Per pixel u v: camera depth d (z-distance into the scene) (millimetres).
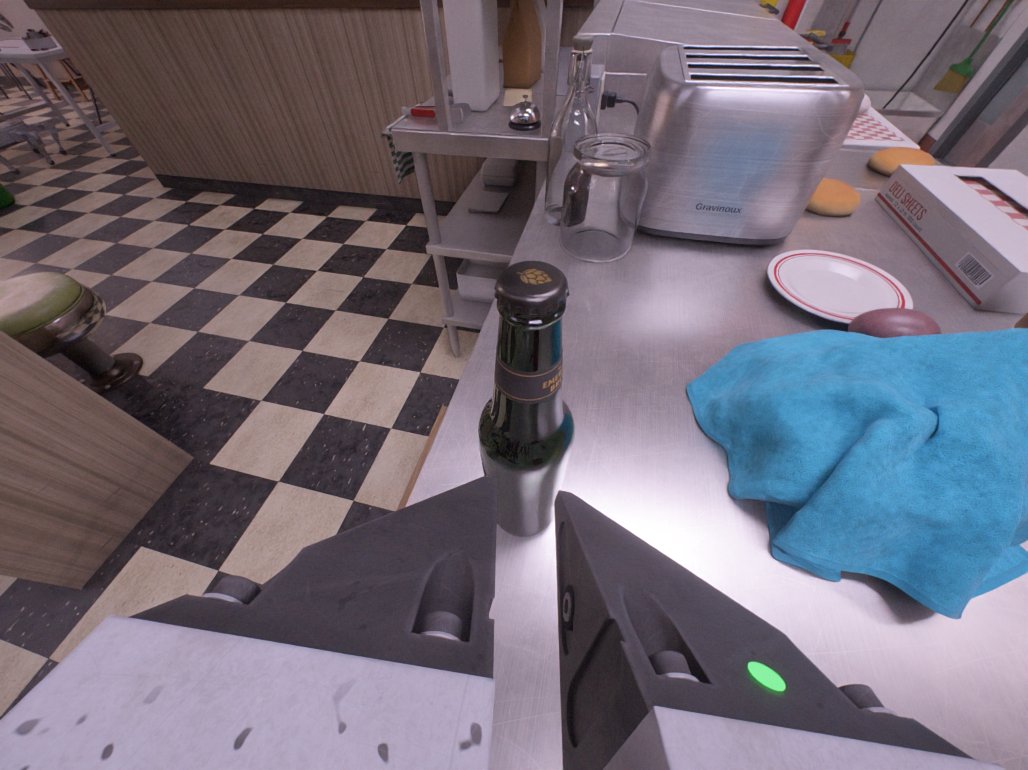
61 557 1042
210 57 2096
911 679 237
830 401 273
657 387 393
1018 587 268
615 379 401
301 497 1264
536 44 1116
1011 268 424
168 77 2242
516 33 1064
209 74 2169
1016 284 425
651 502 314
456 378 1585
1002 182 552
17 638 1025
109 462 1114
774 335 437
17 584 1113
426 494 324
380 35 1826
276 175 2584
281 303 1944
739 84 436
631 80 805
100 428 1077
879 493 243
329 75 2018
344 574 53
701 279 510
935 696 232
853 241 560
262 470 1332
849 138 823
